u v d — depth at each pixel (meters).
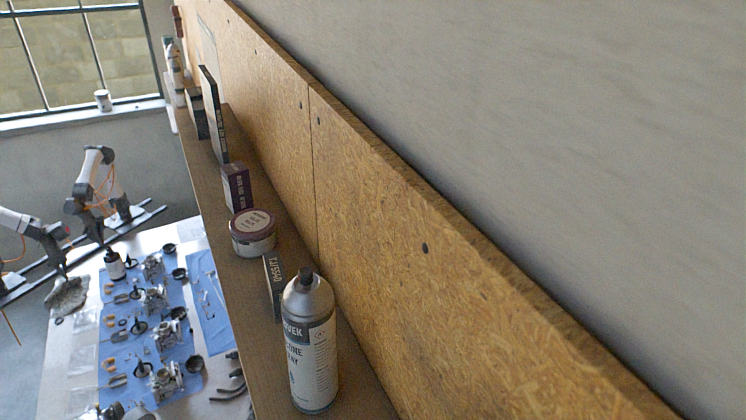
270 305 0.732
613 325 0.284
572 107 0.278
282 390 0.607
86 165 2.178
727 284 0.217
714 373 0.232
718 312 0.223
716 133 0.208
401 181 0.434
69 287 2.126
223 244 0.858
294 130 0.761
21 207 3.339
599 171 0.270
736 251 0.210
